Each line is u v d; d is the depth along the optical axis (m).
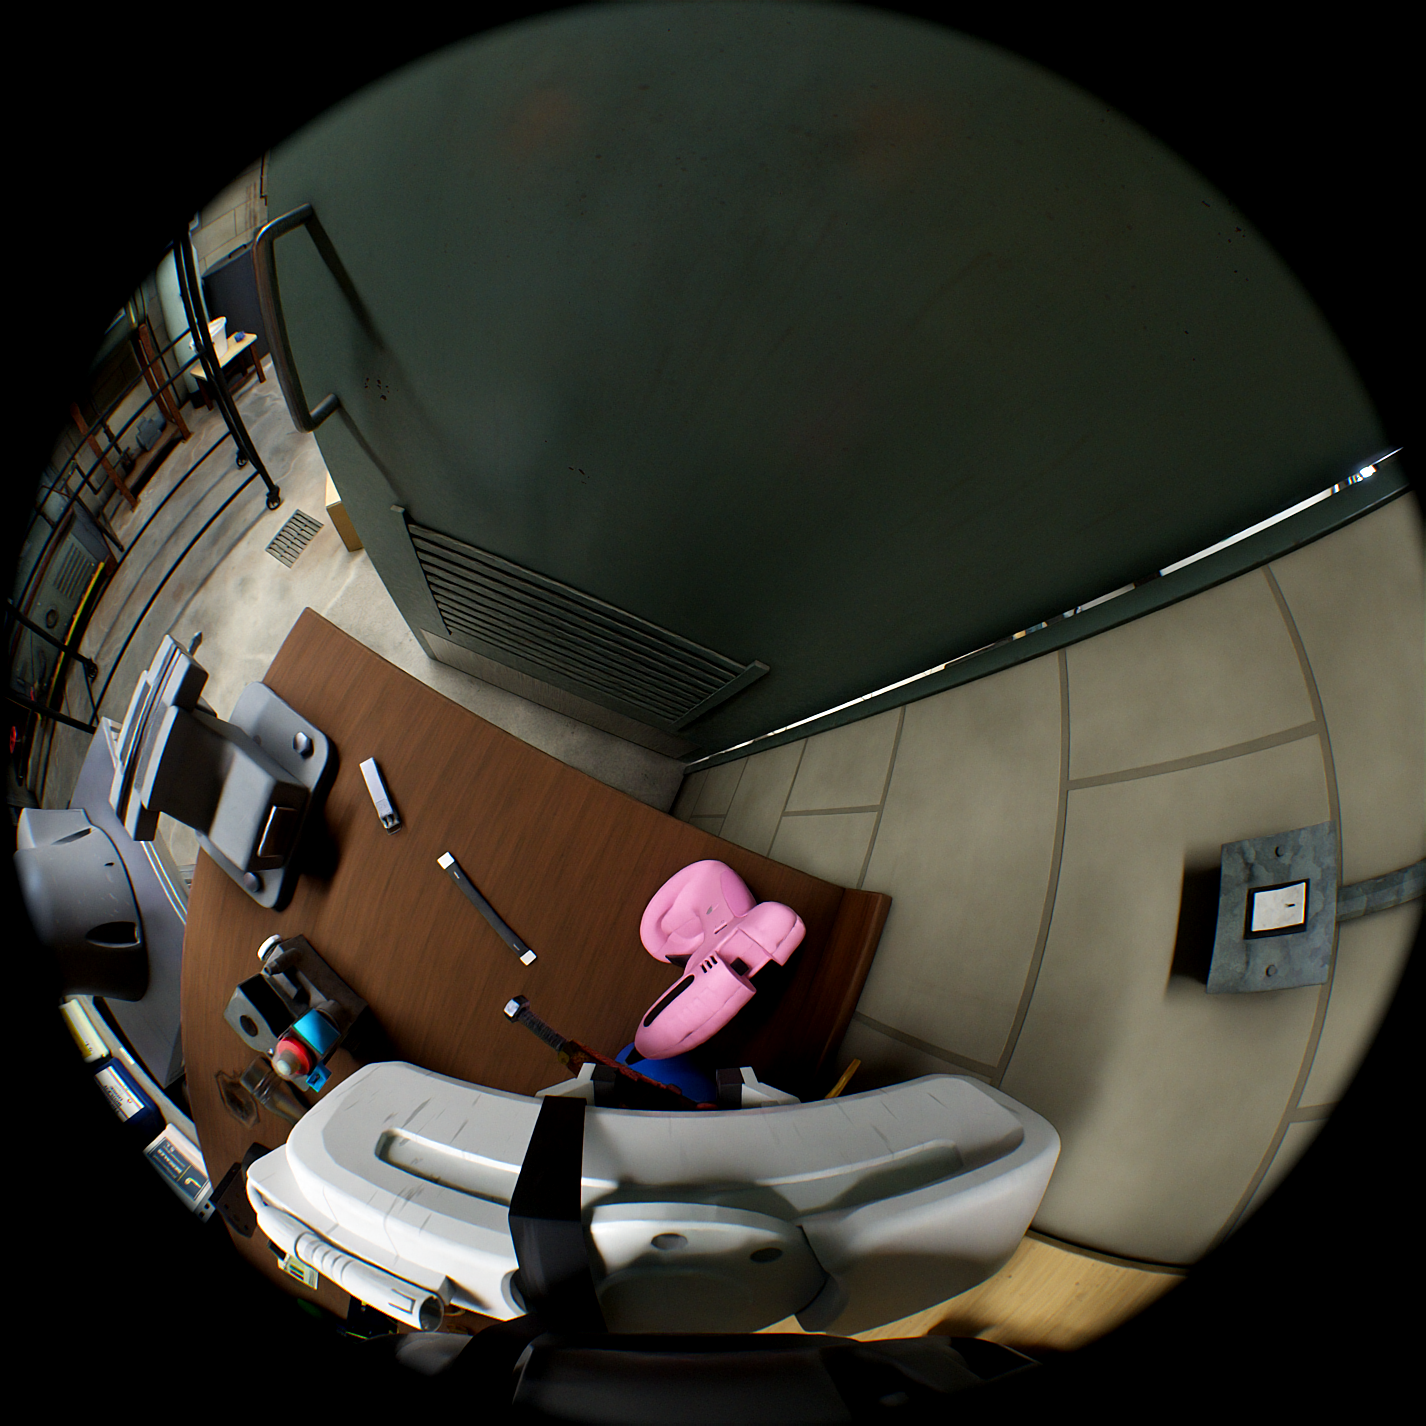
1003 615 0.361
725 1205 0.051
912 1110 0.081
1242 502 0.118
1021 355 0.148
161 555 0.519
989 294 0.122
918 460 0.251
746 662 0.614
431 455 0.337
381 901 0.249
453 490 0.390
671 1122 0.084
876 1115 0.082
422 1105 0.062
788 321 0.183
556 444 0.315
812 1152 0.068
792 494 0.319
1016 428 0.195
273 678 0.236
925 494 0.276
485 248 0.133
